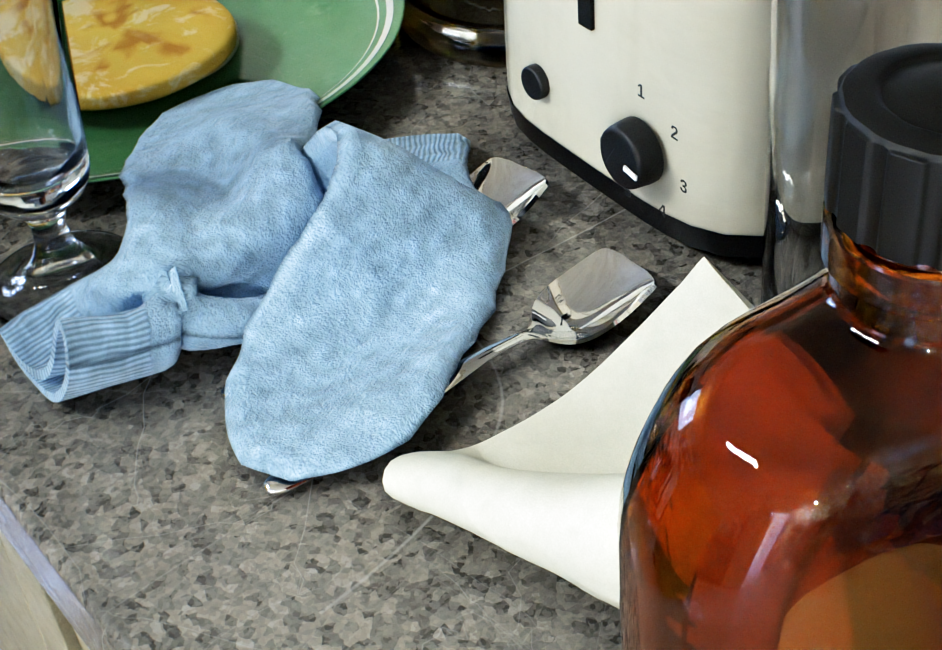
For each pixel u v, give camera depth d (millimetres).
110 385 453
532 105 549
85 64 577
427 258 488
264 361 459
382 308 481
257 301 477
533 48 532
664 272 511
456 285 490
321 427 434
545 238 526
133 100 567
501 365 473
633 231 530
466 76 615
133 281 462
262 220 481
